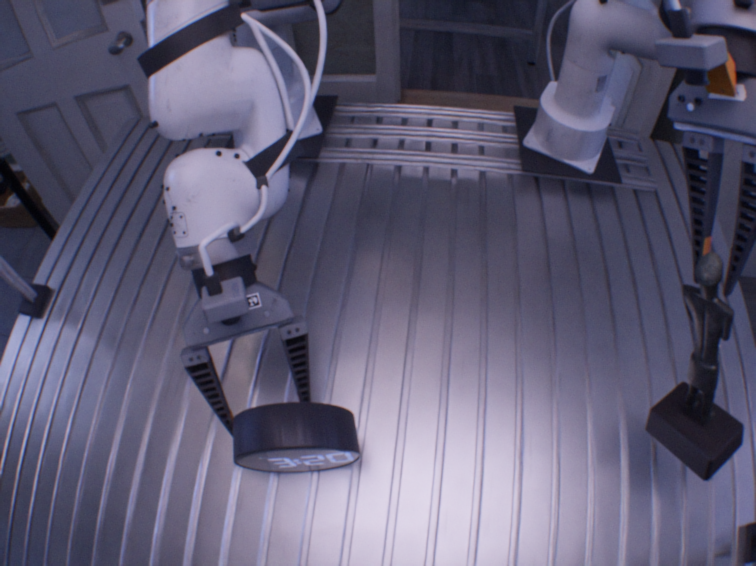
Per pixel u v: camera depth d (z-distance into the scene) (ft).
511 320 1.925
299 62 1.259
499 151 2.506
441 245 2.149
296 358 1.475
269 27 1.950
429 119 2.733
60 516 1.394
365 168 2.444
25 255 5.913
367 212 2.271
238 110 1.213
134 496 1.519
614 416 1.661
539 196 2.366
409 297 2.001
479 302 1.978
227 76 1.141
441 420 1.736
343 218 2.254
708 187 0.879
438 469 1.627
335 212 2.277
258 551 1.410
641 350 1.814
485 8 9.731
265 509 1.507
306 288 2.038
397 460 1.652
